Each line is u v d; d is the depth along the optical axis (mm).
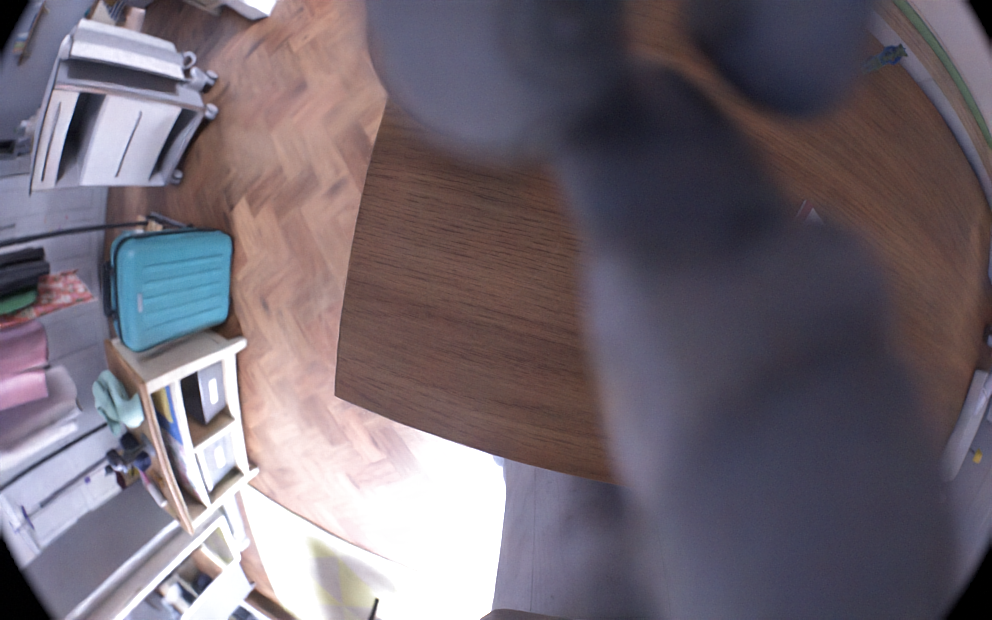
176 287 825
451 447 1121
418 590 1338
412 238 242
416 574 1305
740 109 190
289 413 1218
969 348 145
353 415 1160
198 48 993
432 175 232
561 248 229
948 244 148
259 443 1298
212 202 1106
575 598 226
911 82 124
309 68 951
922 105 125
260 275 1119
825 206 189
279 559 1532
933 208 150
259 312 1150
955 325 156
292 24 924
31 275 318
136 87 582
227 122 1034
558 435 254
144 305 693
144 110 657
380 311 256
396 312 254
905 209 165
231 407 1160
